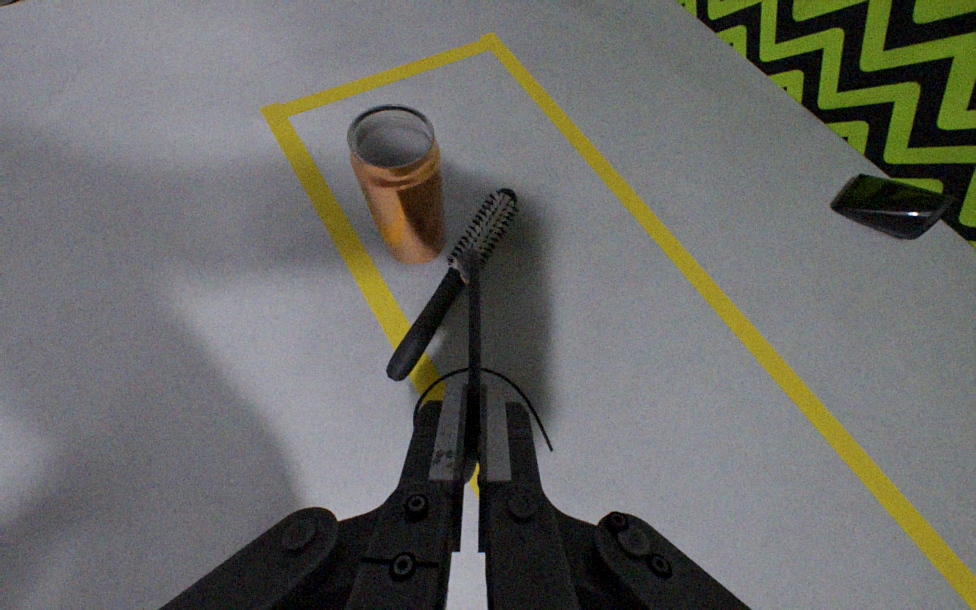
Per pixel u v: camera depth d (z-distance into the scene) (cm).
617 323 38.8
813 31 50.0
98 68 47.4
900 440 36.2
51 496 29.3
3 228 37.9
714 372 37.5
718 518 32.3
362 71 50.8
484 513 7.4
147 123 44.6
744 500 33.0
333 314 36.9
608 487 32.6
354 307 37.4
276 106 47.1
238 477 30.8
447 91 50.5
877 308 41.9
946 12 40.0
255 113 46.4
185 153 43.2
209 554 28.6
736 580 30.5
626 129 50.2
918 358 39.8
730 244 43.9
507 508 6.4
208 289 37.0
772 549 31.6
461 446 7.9
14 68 46.4
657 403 35.8
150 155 42.8
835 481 34.2
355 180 43.5
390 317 37.2
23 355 33.3
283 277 38.1
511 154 46.9
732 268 42.6
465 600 28.7
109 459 30.6
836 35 48.2
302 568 5.3
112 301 35.8
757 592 30.3
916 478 34.9
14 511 28.8
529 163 46.5
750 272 42.6
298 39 52.4
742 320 40.0
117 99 45.7
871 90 47.9
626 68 55.2
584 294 39.9
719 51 58.5
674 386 36.6
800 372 38.2
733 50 58.9
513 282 39.8
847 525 32.8
